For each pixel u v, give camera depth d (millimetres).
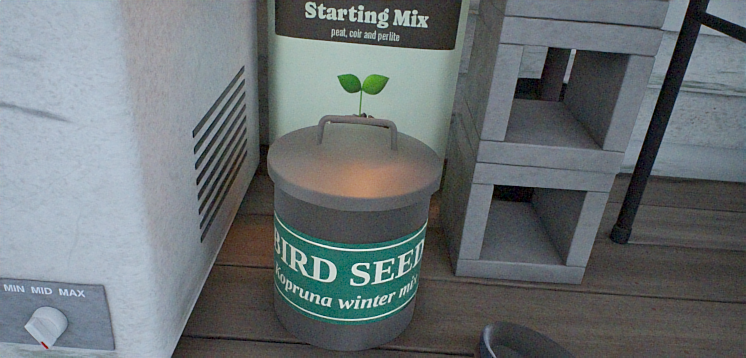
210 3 645
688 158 1207
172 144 551
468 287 807
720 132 1172
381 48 895
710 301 832
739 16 1061
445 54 905
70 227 488
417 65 907
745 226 1038
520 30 657
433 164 645
